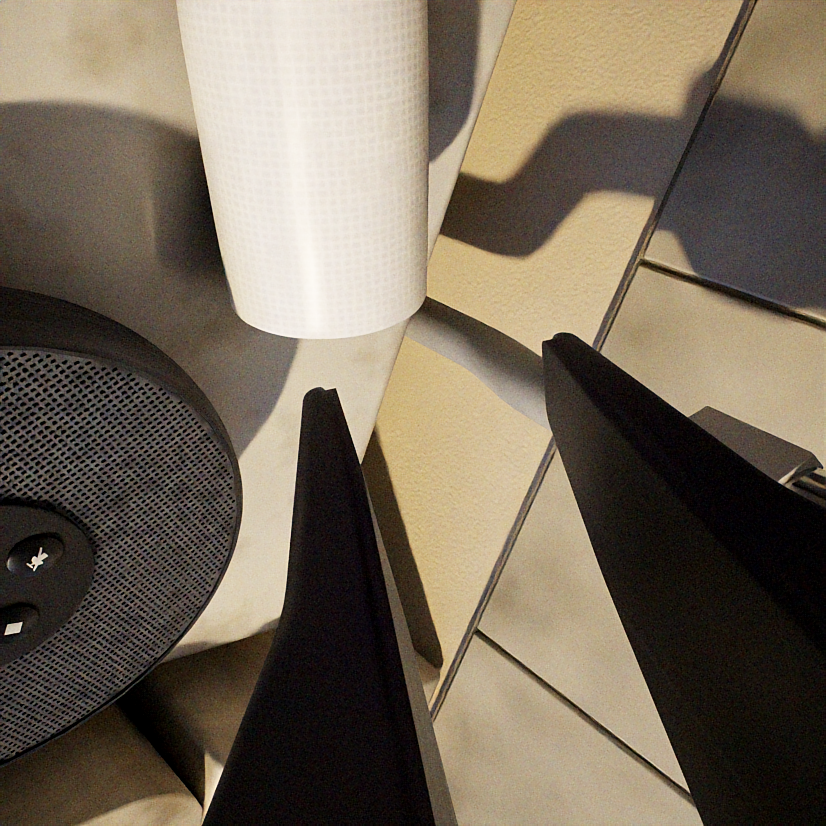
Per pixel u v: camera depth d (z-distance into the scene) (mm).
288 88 138
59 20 144
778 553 52
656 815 256
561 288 271
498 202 286
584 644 269
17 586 159
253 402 221
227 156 151
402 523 333
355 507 62
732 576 55
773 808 61
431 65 202
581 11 257
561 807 282
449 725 315
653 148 245
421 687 75
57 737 189
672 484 60
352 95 140
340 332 171
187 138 171
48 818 219
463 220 297
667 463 61
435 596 324
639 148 248
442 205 229
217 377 209
